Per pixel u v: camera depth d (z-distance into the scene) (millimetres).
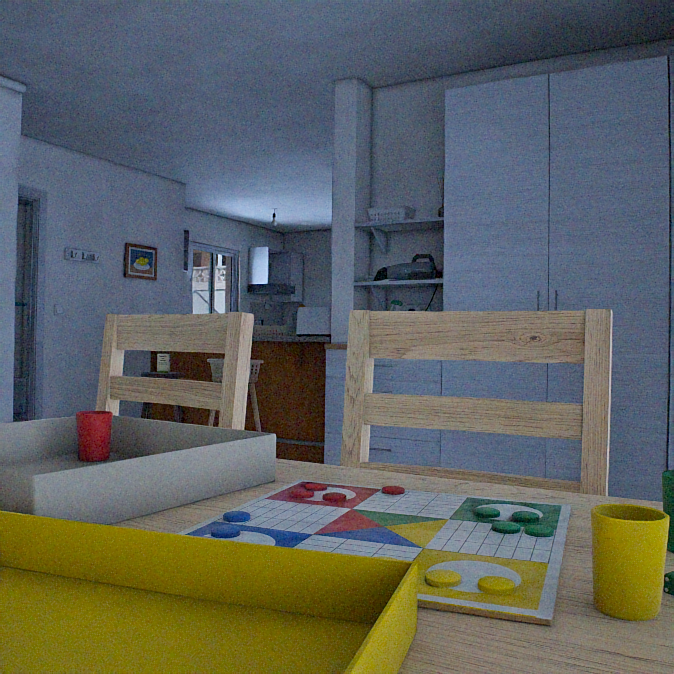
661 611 366
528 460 3190
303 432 4422
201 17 3287
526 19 3245
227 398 1236
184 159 5976
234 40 3549
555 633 339
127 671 287
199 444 765
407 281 3835
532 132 3201
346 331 4047
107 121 4917
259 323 9536
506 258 3257
